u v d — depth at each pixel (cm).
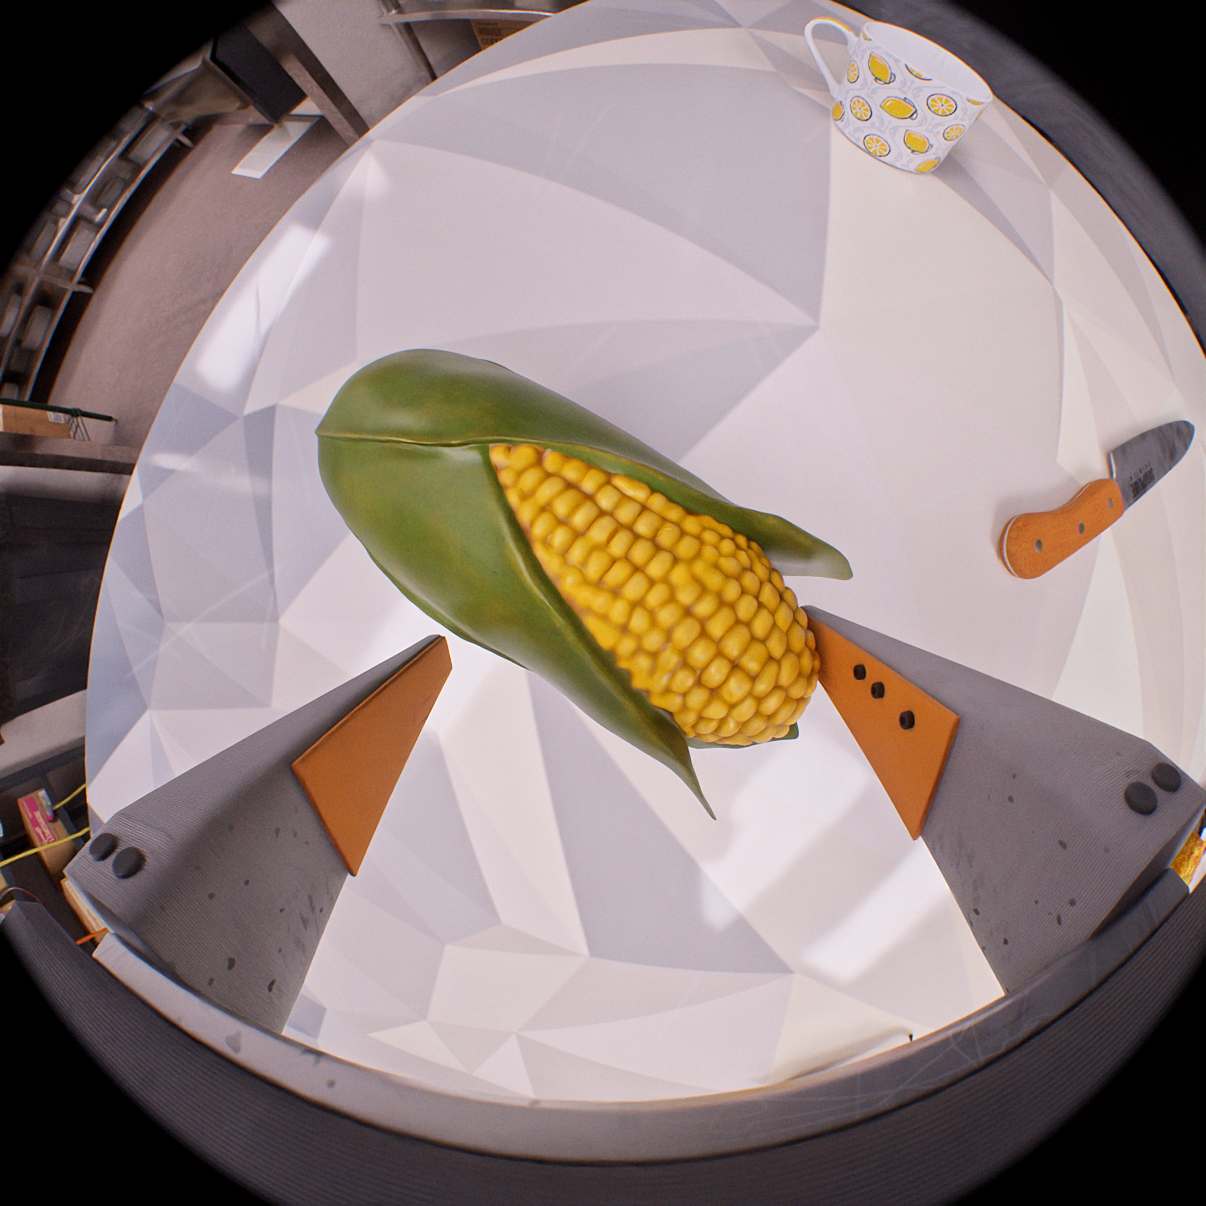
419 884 22.1
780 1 13.1
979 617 18.6
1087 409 16.6
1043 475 17.5
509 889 21.6
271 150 87.8
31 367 82.7
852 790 19.9
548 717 20.4
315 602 20.7
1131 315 14.7
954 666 5.6
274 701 21.5
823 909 20.7
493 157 17.6
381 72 51.5
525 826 21.1
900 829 20.0
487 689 20.5
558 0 30.9
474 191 17.9
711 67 15.7
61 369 104.9
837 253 17.2
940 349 17.4
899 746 5.7
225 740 22.2
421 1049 24.6
